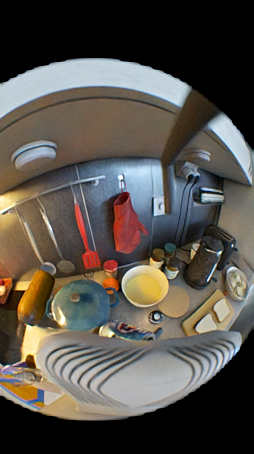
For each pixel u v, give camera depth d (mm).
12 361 122
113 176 340
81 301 314
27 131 57
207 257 245
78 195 367
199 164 222
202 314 182
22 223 392
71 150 173
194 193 377
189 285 330
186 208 422
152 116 51
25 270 530
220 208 439
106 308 291
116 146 186
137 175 340
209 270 241
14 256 474
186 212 412
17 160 100
